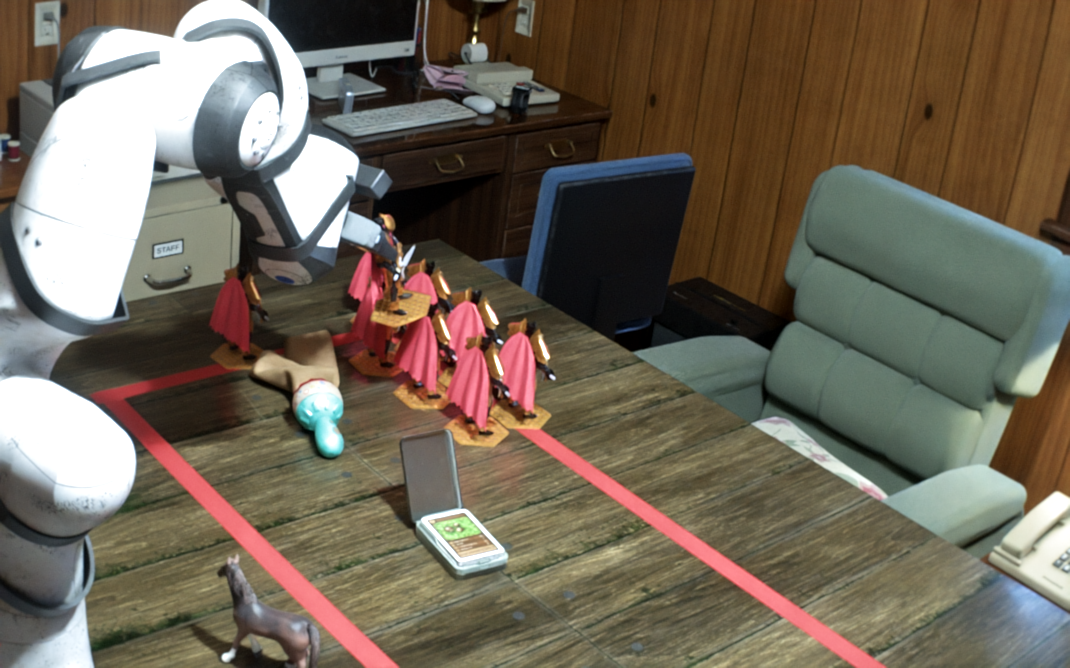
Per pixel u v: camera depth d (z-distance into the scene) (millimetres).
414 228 4238
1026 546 2296
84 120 1098
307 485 1756
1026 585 2283
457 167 3730
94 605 1478
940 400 2670
